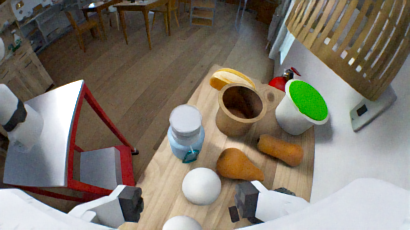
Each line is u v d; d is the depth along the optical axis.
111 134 1.225
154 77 1.697
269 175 0.314
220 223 0.247
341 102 0.300
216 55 2.081
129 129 1.280
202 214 0.247
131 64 1.818
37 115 0.306
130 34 2.353
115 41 2.194
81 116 1.283
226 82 0.416
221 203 0.273
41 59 1.917
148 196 0.265
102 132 1.221
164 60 1.906
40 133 0.296
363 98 0.210
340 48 0.100
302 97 0.326
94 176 0.716
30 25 1.480
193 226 0.151
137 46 2.095
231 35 2.569
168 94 1.563
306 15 0.123
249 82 0.421
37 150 0.266
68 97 0.399
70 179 0.277
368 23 0.060
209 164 0.322
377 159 0.128
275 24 2.035
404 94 0.083
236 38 2.515
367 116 0.178
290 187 0.297
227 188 0.293
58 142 0.302
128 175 0.852
